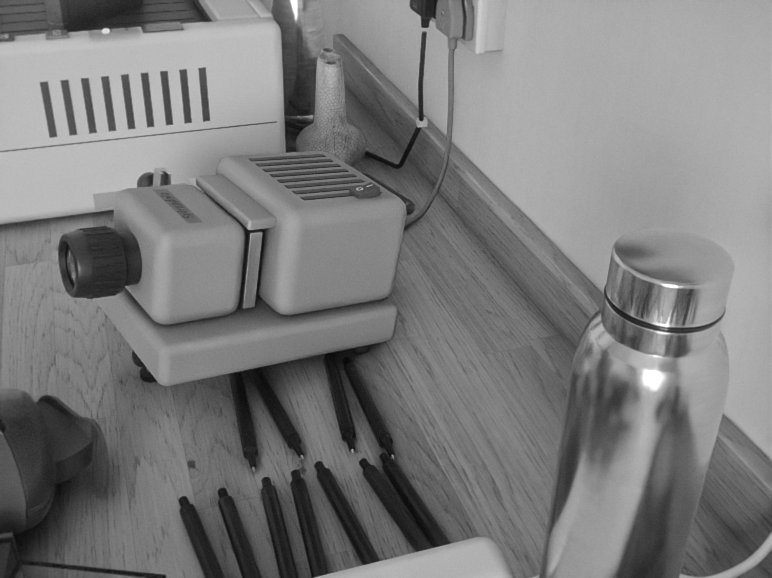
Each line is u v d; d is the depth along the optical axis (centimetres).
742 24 58.1
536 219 90.2
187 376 70.2
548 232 88.1
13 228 100.2
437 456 70.0
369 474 66.7
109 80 95.4
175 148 101.4
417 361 80.5
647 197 71.2
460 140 105.9
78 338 82.6
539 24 83.7
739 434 63.5
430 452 70.4
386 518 64.4
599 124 76.3
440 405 75.3
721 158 62.1
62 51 92.5
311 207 72.1
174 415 73.6
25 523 59.3
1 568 56.2
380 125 128.0
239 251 71.2
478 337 83.8
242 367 73.0
